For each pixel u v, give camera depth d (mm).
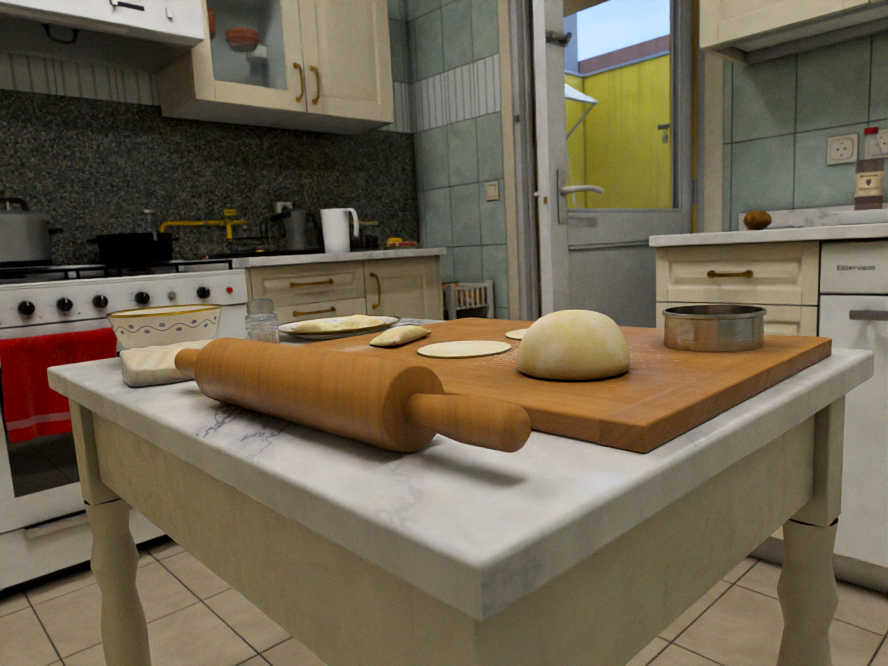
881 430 1441
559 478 343
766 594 1580
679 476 372
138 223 2434
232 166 2672
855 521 1506
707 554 489
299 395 434
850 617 1469
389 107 2798
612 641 400
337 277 2386
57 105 2226
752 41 1930
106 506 829
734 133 2152
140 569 1883
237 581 527
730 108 2150
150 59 2258
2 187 2134
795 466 613
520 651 314
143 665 876
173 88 2350
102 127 2327
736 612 1512
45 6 1786
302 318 2291
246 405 505
